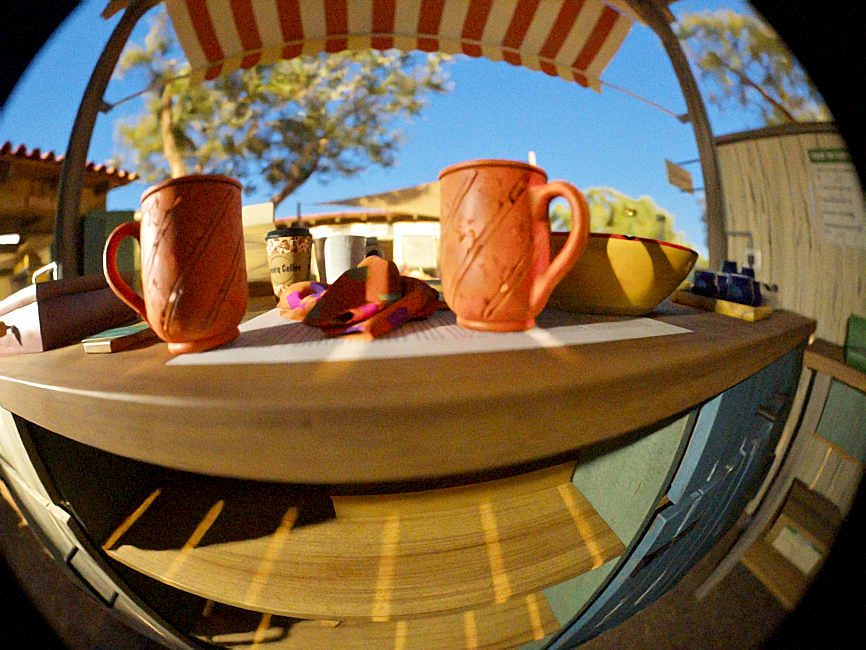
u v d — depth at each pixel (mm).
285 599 196
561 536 274
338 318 234
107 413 92
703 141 647
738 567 314
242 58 913
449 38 1033
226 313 169
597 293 246
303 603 195
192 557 211
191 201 135
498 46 1064
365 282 270
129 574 173
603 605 244
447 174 189
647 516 213
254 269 582
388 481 346
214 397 103
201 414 100
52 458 124
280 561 246
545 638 320
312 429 107
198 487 339
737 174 557
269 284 596
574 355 149
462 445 116
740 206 597
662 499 211
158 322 142
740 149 485
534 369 132
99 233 590
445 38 1032
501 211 169
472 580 234
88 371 115
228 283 167
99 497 188
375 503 331
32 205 783
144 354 161
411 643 305
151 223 126
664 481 201
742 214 599
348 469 112
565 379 118
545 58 1099
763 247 524
